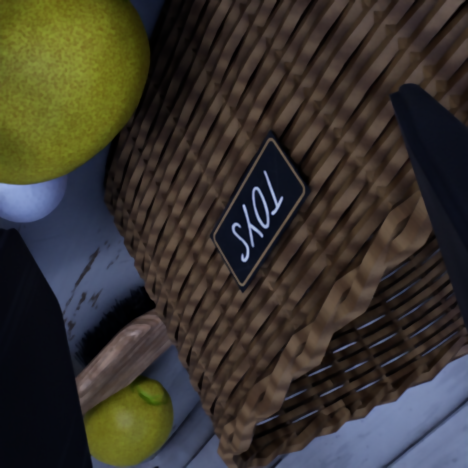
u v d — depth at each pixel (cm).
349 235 32.4
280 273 36.5
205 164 39.8
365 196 31.4
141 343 64.3
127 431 73.0
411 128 7.7
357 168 31.6
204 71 38.2
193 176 40.4
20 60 30.4
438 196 6.6
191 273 42.4
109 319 64.4
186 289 43.2
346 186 32.0
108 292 62.2
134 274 62.1
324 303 33.7
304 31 32.8
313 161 33.6
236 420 41.3
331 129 32.3
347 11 30.9
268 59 34.5
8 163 32.3
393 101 8.3
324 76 32.0
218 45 37.2
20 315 8.8
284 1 33.3
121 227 49.8
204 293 42.0
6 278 8.8
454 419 71.6
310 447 86.5
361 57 30.7
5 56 30.4
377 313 58.4
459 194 6.4
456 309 58.0
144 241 46.3
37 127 31.3
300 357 35.8
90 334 66.4
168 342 67.3
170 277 44.5
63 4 30.7
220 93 37.5
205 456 101.1
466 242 5.9
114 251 57.6
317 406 53.0
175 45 40.1
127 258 59.5
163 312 47.2
